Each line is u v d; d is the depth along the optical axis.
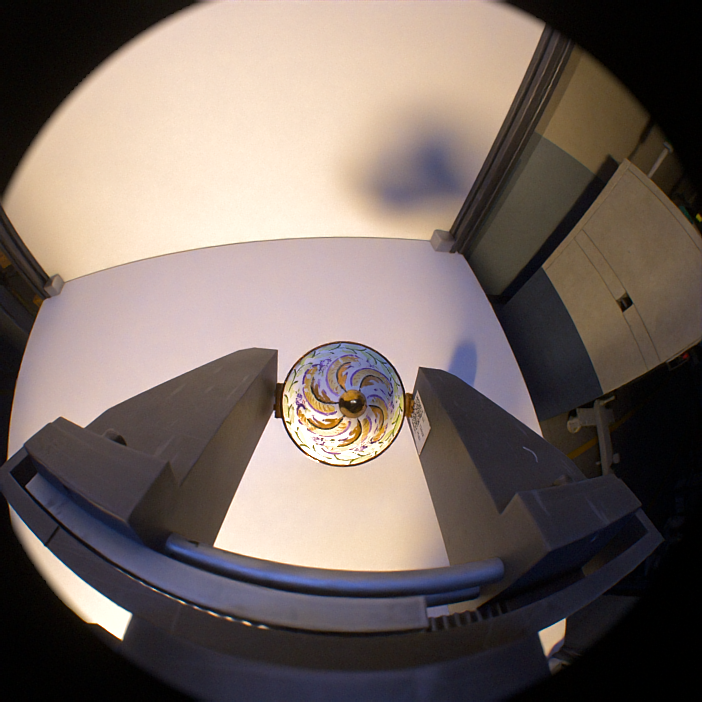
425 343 0.406
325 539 0.256
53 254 0.273
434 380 0.092
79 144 0.148
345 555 0.250
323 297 0.416
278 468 0.289
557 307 1.035
